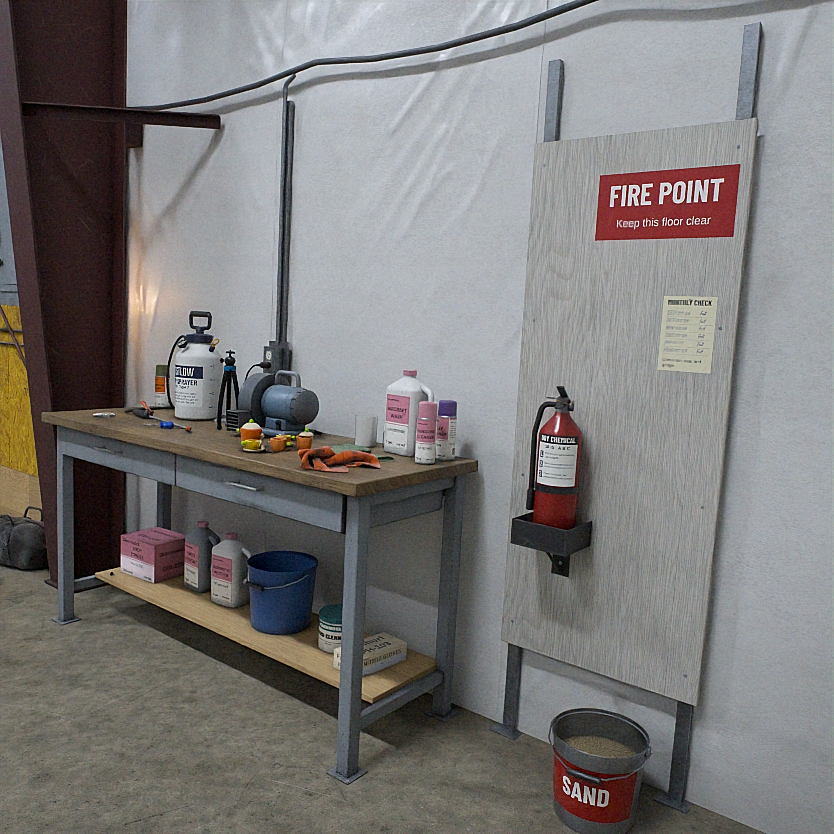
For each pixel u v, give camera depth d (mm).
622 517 2273
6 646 3035
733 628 2137
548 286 2374
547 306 2380
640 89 2201
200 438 2733
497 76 2490
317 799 2170
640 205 2177
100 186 3625
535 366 2420
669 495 2180
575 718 2266
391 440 2624
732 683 2149
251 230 3276
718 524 2144
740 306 2070
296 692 2791
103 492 3823
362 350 2928
